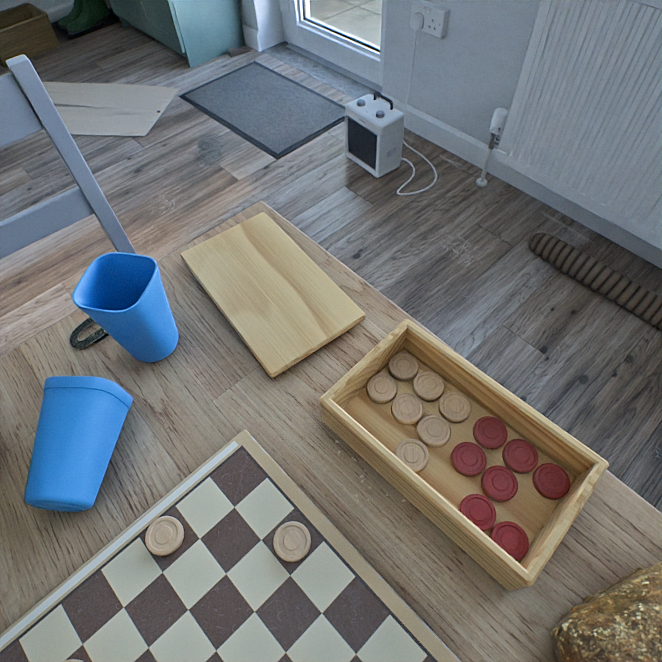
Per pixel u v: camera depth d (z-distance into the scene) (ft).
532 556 1.012
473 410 1.319
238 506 1.176
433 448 1.259
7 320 4.665
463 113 5.608
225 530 1.143
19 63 1.911
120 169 6.082
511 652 1.005
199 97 7.056
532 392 4.016
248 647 0.998
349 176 5.825
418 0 5.094
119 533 1.178
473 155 5.813
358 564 1.089
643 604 0.884
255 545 1.121
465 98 5.458
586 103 4.042
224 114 6.742
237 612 1.038
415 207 5.449
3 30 7.656
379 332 1.517
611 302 4.555
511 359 4.215
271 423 1.344
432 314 4.538
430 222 5.293
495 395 1.238
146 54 8.048
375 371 1.373
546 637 1.018
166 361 1.478
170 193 5.749
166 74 7.576
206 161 6.112
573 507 1.042
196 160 6.133
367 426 1.302
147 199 5.698
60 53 8.246
